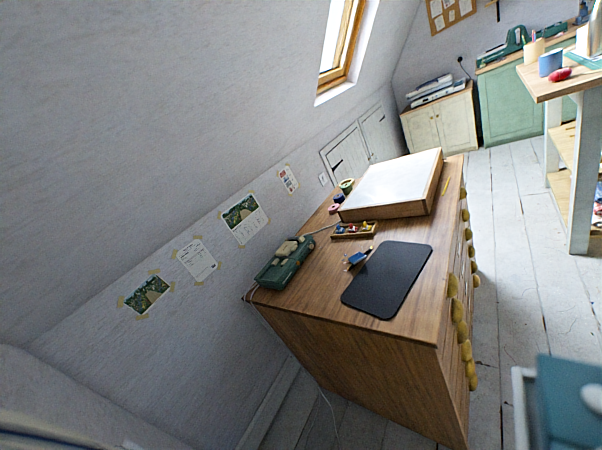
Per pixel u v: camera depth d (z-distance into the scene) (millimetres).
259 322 1246
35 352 646
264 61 919
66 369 690
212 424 1018
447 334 626
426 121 2792
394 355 620
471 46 2552
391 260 726
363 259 799
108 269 748
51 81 444
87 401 633
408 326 530
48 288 615
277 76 1033
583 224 1143
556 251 1311
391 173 1118
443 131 2763
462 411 748
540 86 1005
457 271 825
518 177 1995
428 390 650
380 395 878
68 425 472
